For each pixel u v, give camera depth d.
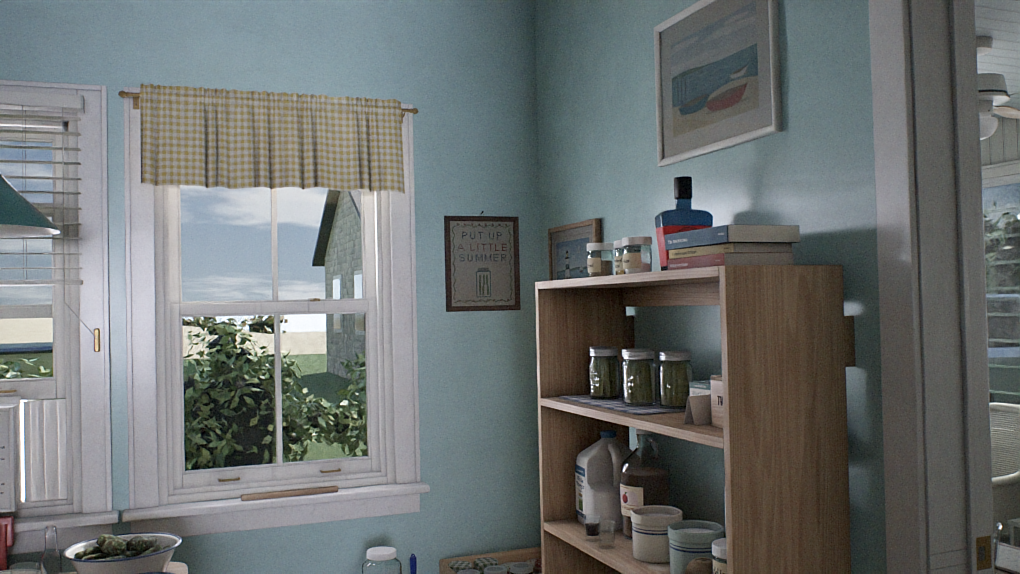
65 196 2.630
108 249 2.645
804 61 1.856
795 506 1.666
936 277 1.587
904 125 1.586
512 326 3.130
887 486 1.635
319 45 2.909
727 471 1.624
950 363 1.594
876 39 1.645
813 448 1.685
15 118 2.579
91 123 2.635
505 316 3.121
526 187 3.165
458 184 3.072
